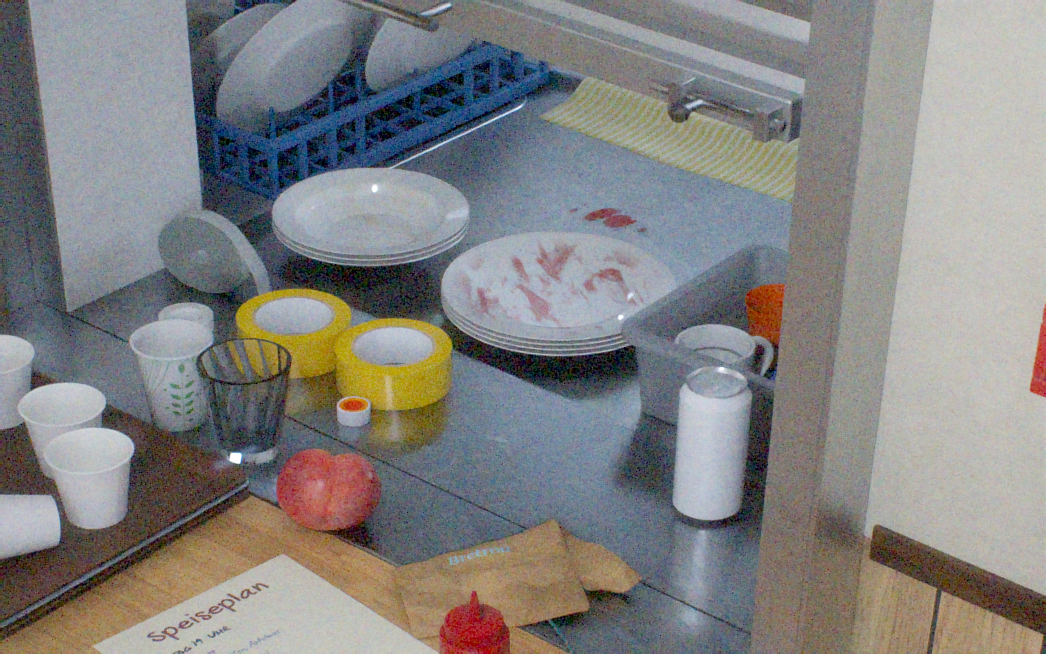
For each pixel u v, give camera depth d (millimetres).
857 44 1679
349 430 2445
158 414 2426
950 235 1808
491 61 3096
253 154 3480
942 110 1756
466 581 2212
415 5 1935
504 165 2999
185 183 2694
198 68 2969
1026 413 1845
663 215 2893
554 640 2158
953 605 1996
